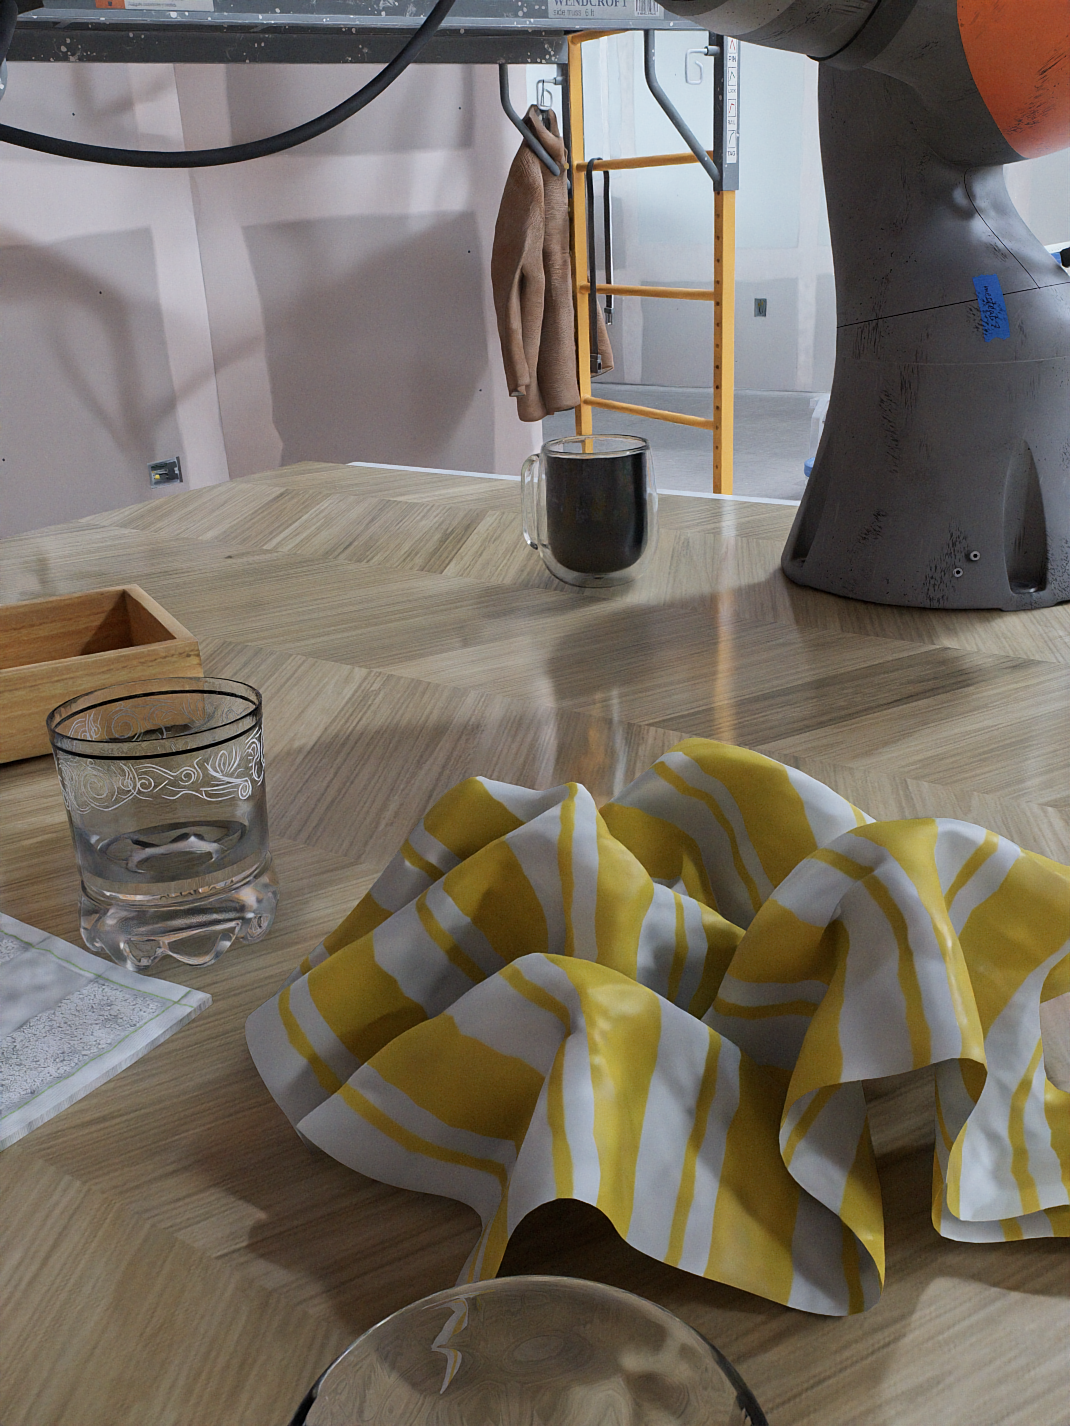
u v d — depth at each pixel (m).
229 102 3.781
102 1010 0.480
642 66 7.877
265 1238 0.375
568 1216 0.377
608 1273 0.356
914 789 0.629
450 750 0.701
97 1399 0.327
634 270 8.343
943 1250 0.359
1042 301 0.853
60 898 0.568
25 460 3.566
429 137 3.911
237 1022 0.475
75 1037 0.465
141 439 3.856
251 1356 0.337
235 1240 0.375
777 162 7.585
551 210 3.721
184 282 3.879
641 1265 0.359
